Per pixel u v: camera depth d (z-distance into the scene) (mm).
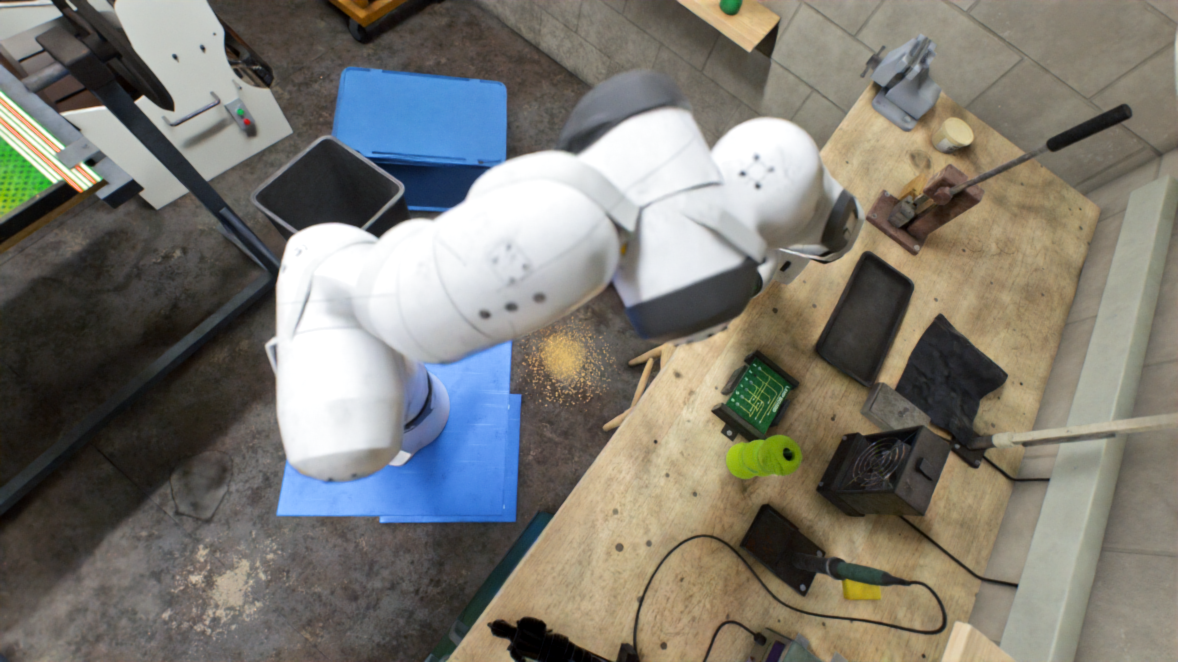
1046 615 708
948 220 1014
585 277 304
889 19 1361
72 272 1601
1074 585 710
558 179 295
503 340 358
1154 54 1088
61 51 795
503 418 788
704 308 336
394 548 1512
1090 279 1141
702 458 853
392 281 338
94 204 1687
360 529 1512
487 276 303
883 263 1046
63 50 796
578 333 1856
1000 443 877
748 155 360
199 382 1564
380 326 351
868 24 1402
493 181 329
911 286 1039
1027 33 1201
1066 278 1162
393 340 354
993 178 1231
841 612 809
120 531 1397
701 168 335
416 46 2165
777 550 812
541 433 1709
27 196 733
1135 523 722
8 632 1276
